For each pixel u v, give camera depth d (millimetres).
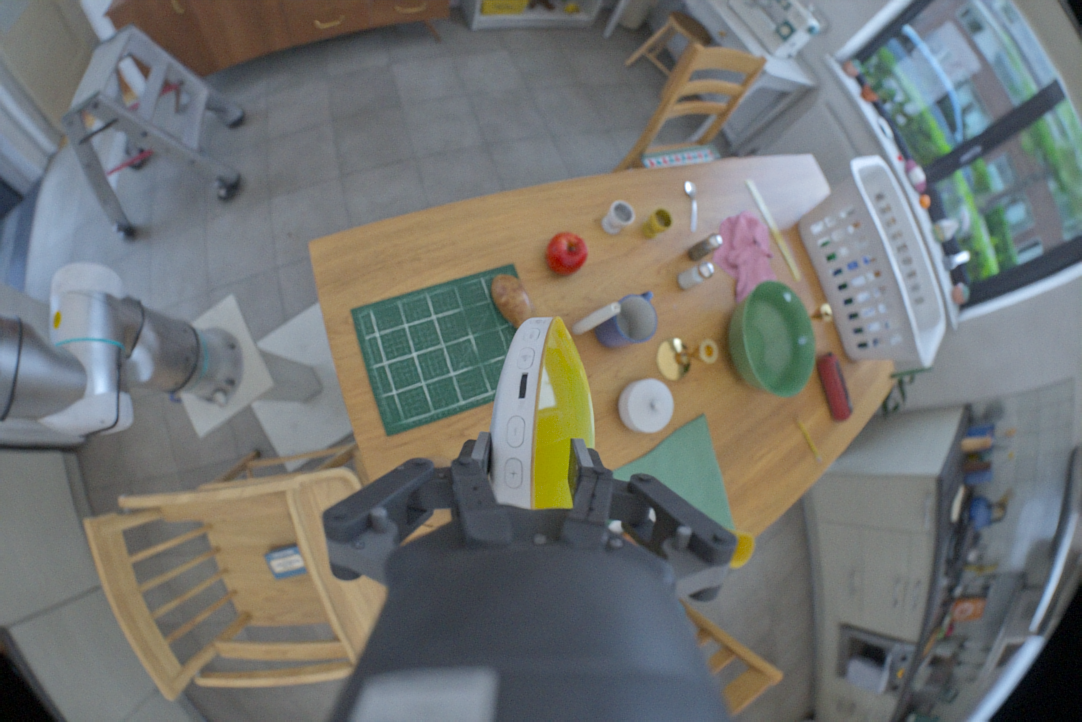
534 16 1847
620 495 139
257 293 1242
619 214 737
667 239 781
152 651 224
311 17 1229
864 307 751
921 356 579
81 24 913
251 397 616
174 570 399
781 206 924
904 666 553
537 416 174
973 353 861
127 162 843
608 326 624
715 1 1266
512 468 168
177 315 1131
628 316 690
